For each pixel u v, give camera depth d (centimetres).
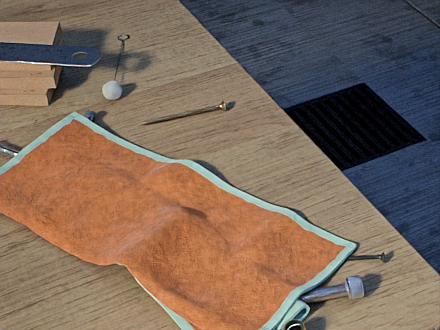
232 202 64.1
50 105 72.3
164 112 72.1
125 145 68.4
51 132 67.8
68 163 65.9
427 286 59.1
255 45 246.0
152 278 56.5
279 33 251.0
